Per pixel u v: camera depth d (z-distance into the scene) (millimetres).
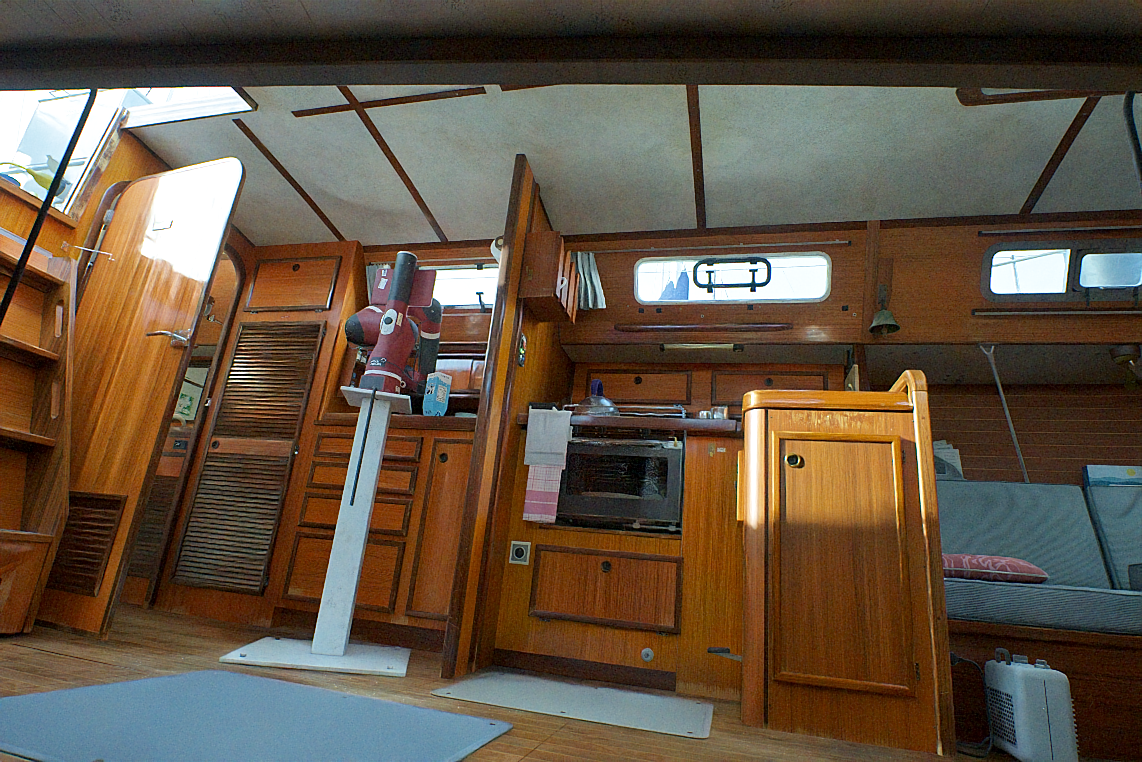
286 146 2568
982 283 2462
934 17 362
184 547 2773
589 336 2953
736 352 2889
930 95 1971
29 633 1804
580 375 3201
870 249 2541
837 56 374
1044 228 2370
